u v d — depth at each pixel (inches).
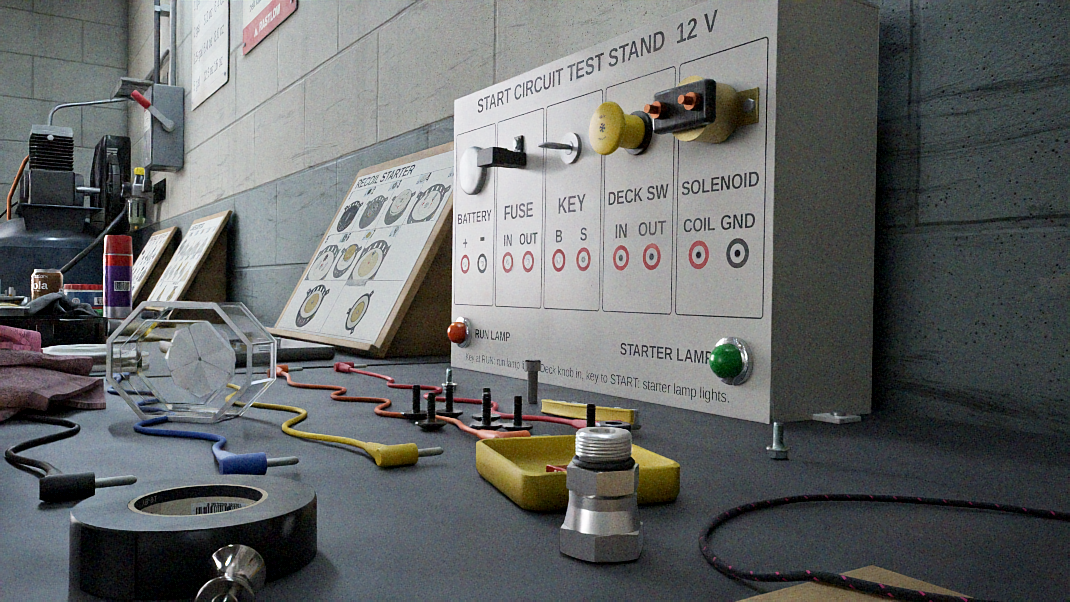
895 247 24.53
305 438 18.87
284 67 75.85
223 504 11.19
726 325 23.21
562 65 29.97
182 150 115.00
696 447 18.47
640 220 26.31
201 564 9.15
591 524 10.49
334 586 9.55
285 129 75.50
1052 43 20.97
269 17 79.23
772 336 21.91
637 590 9.56
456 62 47.78
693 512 13.00
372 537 11.44
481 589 9.52
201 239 93.66
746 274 22.61
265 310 80.65
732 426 21.48
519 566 10.33
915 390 23.98
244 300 87.32
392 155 55.34
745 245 22.63
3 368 22.54
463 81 47.06
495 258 33.87
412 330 42.54
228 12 93.25
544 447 15.93
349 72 62.07
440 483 14.68
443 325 43.50
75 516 9.61
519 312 32.30
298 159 72.27
